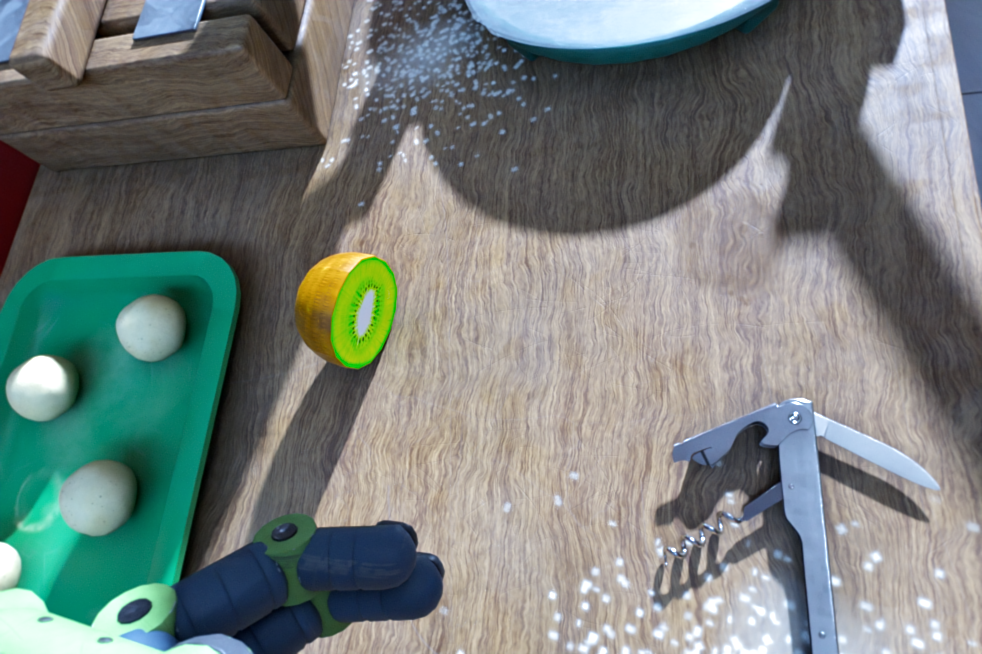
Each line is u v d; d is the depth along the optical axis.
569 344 0.316
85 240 0.438
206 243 0.406
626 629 0.268
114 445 0.369
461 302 0.341
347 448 0.331
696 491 0.278
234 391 0.363
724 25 0.318
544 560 0.286
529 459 0.303
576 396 0.307
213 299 0.363
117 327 0.358
